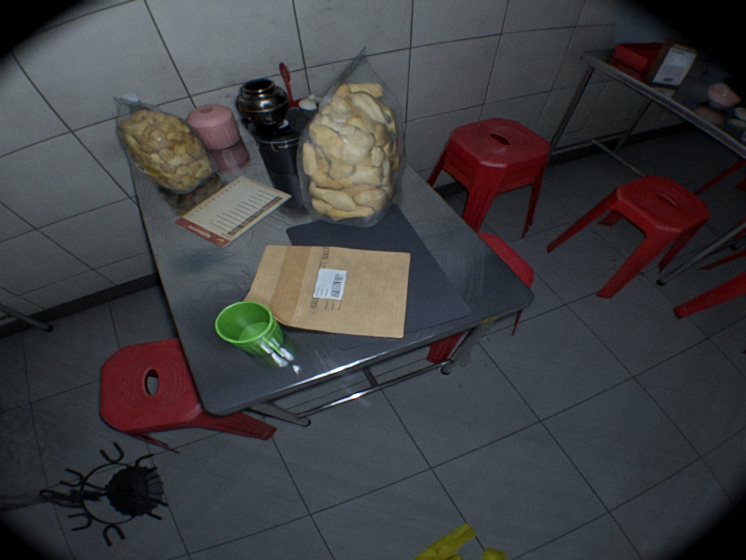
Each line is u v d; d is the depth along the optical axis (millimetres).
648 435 1209
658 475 1136
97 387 1383
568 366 1359
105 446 1263
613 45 1255
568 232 1502
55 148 906
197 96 940
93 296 1515
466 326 679
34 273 1267
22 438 1278
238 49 864
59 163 949
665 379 1311
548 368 1359
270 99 723
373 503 1148
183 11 730
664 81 1081
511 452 1212
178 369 957
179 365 964
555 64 1267
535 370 1358
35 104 780
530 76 1287
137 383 941
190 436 1279
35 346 1484
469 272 733
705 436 1189
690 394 1274
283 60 935
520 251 1640
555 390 1315
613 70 1163
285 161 856
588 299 1502
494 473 1179
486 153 1200
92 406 1343
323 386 1359
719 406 1241
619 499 1107
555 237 1674
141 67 813
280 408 907
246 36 840
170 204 866
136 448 1259
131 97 787
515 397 1309
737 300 1466
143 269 1489
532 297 698
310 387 1359
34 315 1466
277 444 1257
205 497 1170
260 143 818
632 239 1655
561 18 1075
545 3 1003
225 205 851
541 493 1137
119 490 1097
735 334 1386
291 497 1165
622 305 1481
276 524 1122
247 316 654
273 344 635
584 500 1115
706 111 1021
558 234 1683
